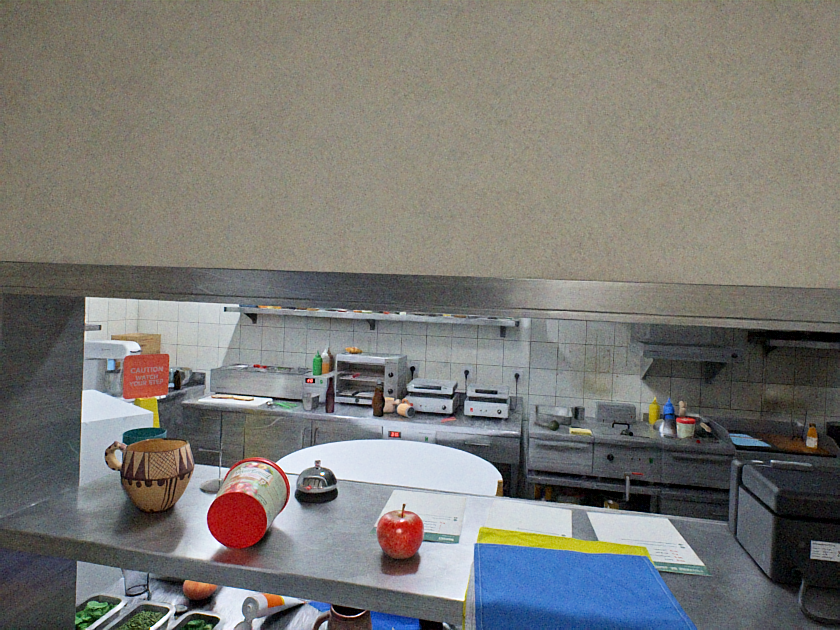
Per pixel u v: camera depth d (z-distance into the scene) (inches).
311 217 30.95
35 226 34.80
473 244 29.07
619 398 154.43
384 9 30.15
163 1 33.00
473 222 29.08
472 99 29.13
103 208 33.76
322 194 30.83
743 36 26.44
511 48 28.72
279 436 146.18
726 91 26.59
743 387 147.90
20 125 35.10
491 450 134.69
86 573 73.57
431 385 145.38
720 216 26.62
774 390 146.33
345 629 43.89
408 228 29.80
